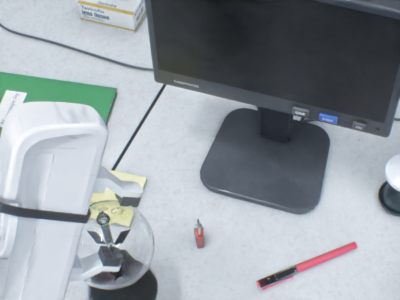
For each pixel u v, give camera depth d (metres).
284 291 0.935
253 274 0.950
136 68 1.147
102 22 1.200
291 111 0.915
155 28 0.874
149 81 1.136
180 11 0.838
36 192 0.584
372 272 0.944
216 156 1.040
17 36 1.202
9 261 0.602
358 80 0.832
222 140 1.054
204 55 0.884
